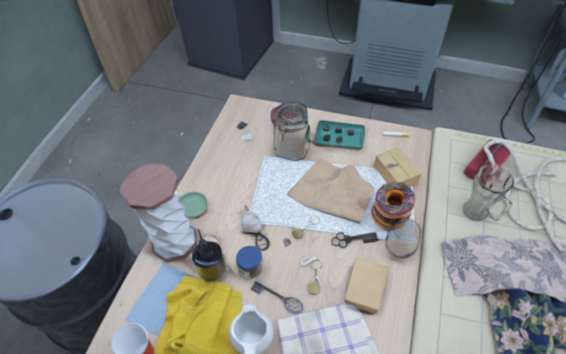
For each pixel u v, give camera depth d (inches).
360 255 44.43
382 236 45.70
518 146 53.12
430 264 42.86
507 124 104.40
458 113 107.01
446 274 42.13
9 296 46.57
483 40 109.39
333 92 112.68
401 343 38.64
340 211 46.77
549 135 101.95
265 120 57.68
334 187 48.15
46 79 93.65
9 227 53.41
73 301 51.29
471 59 114.71
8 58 81.76
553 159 51.18
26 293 47.59
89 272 50.96
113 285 56.57
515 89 113.04
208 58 115.49
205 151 54.09
